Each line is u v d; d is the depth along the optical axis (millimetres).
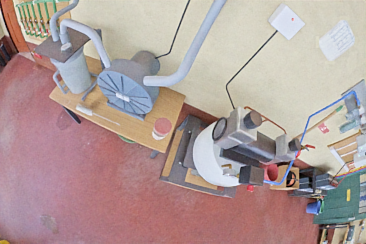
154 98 581
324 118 576
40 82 967
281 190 1472
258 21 380
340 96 432
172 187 1095
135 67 484
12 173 507
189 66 447
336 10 154
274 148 553
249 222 1148
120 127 680
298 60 435
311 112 639
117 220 821
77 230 638
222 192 871
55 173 768
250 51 507
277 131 938
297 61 441
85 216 731
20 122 728
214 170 633
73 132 972
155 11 457
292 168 1436
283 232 1191
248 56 532
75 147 933
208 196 1157
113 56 749
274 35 377
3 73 670
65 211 671
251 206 1241
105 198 867
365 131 346
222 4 331
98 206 816
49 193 667
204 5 395
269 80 596
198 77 741
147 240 818
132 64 484
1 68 647
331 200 1312
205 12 420
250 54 520
